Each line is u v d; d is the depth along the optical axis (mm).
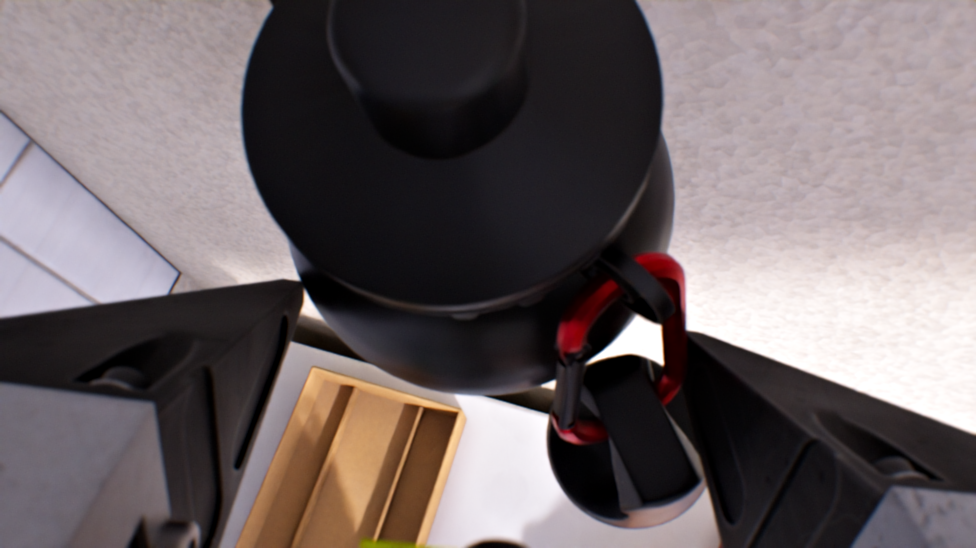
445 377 114
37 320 85
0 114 420
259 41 84
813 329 347
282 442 547
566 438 115
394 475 552
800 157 238
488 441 559
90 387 67
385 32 63
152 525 66
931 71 189
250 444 102
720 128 237
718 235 298
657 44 213
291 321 121
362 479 553
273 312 106
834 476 78
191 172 415
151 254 583
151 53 308
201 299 105
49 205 471
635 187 78
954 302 286
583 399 124
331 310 115
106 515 56
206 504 86
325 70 79
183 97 335
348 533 535
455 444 546
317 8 83
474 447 558
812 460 83
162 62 312
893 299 299
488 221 76
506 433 560
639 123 79
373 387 561
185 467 74
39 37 326
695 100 229
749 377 105
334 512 544
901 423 92
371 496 546
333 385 592
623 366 123
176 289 626
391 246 77
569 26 79
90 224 511
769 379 105
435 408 559
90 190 503
